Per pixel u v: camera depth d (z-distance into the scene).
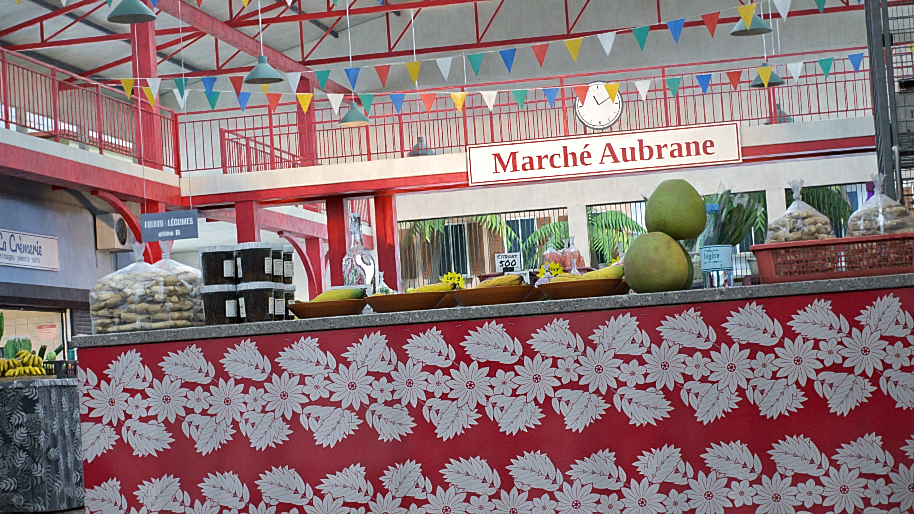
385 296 4.383
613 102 27.743
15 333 29.383
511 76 43.417
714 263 4.889
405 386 4.352
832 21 42.072
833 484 4.145
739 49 42.441
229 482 4.415
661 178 42.645
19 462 12.720
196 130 44.822
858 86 41.897
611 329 4.260
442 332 4.335
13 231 27.251
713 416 4.210
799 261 4.215
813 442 4.161
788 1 22.643
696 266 9.281
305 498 4.367
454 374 4.324
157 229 20.407
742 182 42.291
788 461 4.171
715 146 29.525
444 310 4.332
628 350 4.254
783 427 4.178
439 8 43.819
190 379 4.447
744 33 24.009
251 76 24.781
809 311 4.177
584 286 4.315
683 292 4.229
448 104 43.672
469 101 43.580
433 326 4.339
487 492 4.291
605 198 42.869
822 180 41.953
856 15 41.977
